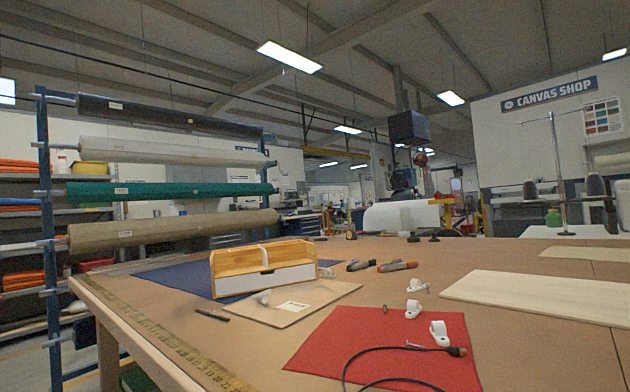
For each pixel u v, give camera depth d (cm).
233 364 46.3
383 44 596.6
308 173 2218.4
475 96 914.8
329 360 44.7
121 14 470.2
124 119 186.7
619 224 135.6
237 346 52.4
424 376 38.5
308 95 914.3
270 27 520.3
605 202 130.0
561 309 53.8
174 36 540.3
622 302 54.4
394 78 688.3
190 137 449.7
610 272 75.0
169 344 55.8
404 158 745.8
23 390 182.9
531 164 367.4
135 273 137.8
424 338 48.9
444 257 111.3
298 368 43.2
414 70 735.1
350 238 188.7
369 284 84.2
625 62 307.9
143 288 105.5
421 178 819.4
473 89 891.7
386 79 787.6
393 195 622.4
